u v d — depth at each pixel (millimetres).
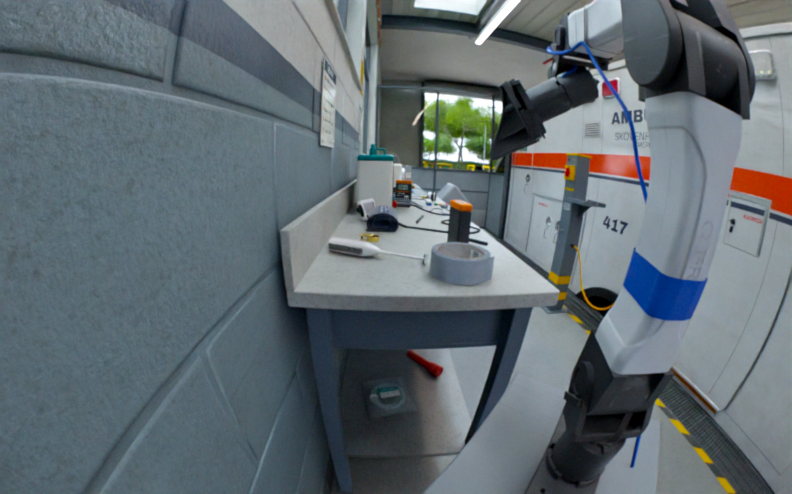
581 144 2060
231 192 264
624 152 1529
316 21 483
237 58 228
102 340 94
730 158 73
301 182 527
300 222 442
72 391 62
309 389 564
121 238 119
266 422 316
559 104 320
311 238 516
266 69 304
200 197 208
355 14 1344
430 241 704
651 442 163
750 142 474
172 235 172
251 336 310
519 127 370
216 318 233
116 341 106
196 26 149
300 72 443
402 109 7000
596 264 1904
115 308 110
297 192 504
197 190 203
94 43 65
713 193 85
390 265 536
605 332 167
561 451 171
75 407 60
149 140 136
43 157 55
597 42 196
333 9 569
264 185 351
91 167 90
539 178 2878
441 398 807
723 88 63
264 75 302
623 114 1469
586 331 1590
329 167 800
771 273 386
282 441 359
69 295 75
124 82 101
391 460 825
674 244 108
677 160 101
